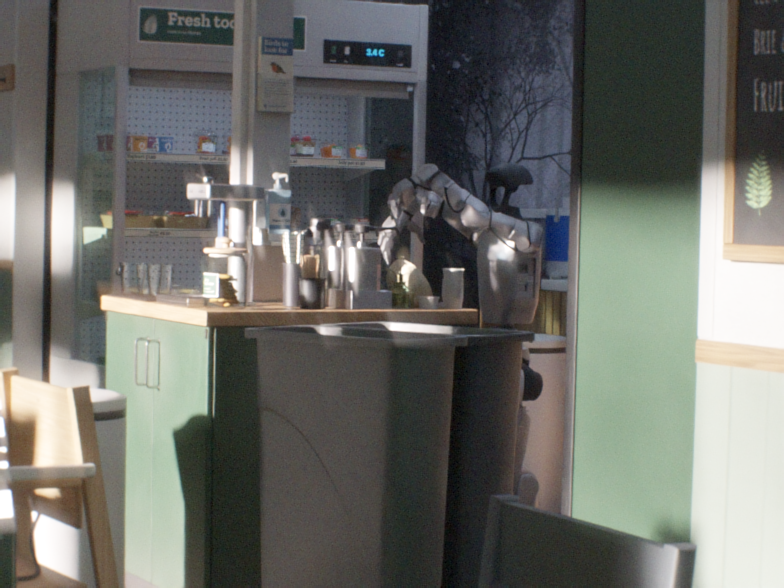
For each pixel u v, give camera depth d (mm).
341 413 4775
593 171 4439
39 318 7712
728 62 3742
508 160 8666
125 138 7084
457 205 5922
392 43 7566
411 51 7601
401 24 7580
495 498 2209
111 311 5927
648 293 4257
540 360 7642
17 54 7612
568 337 4533
